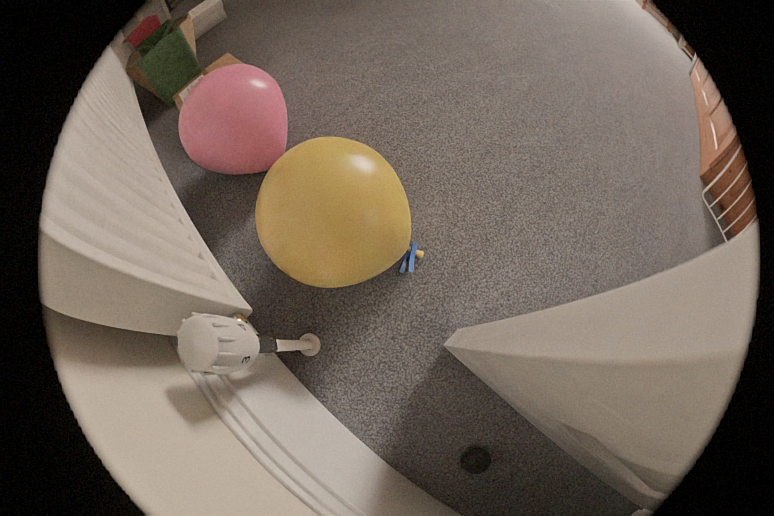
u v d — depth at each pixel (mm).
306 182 299
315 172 302
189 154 412
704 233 496
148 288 149
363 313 466
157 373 187
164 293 167
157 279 158
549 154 545
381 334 457
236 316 265
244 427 230
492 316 461
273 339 299
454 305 467
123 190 181
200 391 229
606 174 534
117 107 262
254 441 226
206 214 521
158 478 94
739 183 349
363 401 428
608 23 797
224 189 535
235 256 495
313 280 352
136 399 137
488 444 403
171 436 144
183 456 137
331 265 329
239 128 394
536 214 508
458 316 462
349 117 573
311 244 310
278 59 648
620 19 860
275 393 333
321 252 316
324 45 656
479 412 419
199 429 182
